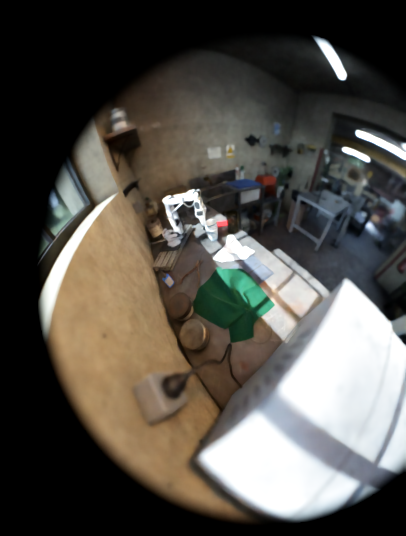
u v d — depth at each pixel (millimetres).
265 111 1001
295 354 156
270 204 2680
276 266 601
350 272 1931
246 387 227
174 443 70
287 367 137
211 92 496
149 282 383
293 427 78
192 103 500
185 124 644
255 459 55
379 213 3857
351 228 3092
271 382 135
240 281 506
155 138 546
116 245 210
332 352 128
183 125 639
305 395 99
